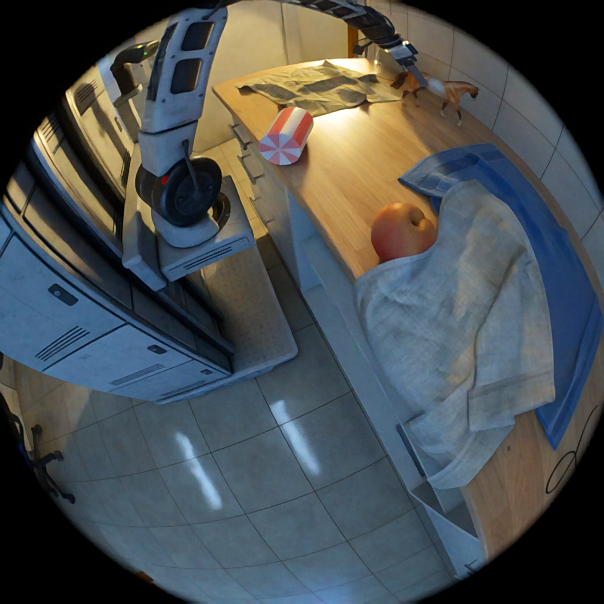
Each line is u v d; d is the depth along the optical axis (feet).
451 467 0.834
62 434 3.377
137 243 1.240
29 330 0.862
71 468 3.079
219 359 2.864
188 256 1.493
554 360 0.902
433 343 1.013
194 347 2.225
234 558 2.658
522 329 0.963
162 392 2.825
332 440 3.423
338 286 2.528
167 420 3.594
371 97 1.721
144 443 3.445
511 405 0.834
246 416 3.601
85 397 3.716
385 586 2.180
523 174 1.404
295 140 1.232
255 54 3.771
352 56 4.749
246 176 5.222
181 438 3.491
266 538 2.853
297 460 3.344
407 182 1.310
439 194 1.237
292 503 3.095
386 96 1.735
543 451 0.740
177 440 3.479
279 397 3.681
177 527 2.866
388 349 1.053
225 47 3.267
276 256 4.465
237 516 3.015
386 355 1.077
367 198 1.290
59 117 0.524
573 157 0.790
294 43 3.855
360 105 1.672
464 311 1.050
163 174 1.061
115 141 1.451
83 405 3.656
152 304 1.671
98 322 1.191
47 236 0.652
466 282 1.095
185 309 2.051
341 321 3.615
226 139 5.728
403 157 1.409
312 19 3.253
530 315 1.000
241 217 1.560
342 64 2.144
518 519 0.587
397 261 0.999
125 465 3.272
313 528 2.911
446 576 1.964
